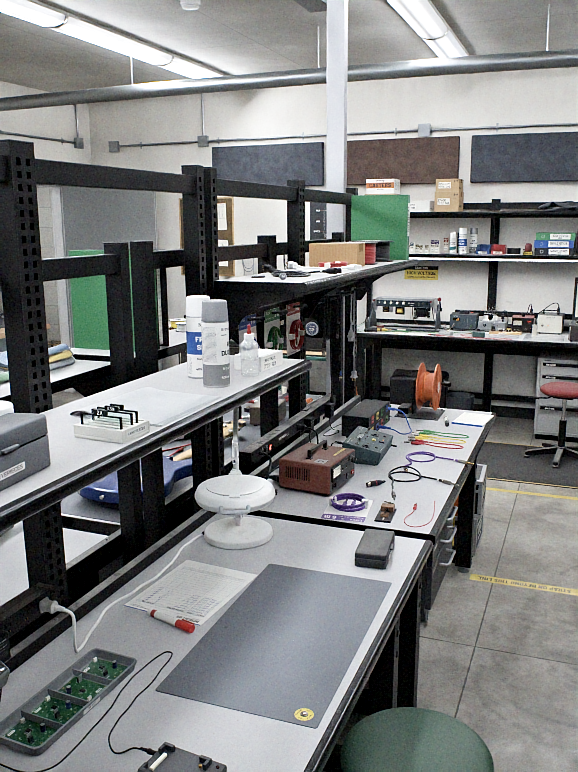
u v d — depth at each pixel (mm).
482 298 6407
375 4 4213
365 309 6807
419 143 6279
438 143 6223
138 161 7341
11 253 1482
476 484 3752
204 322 1768
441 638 3057
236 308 2278
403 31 4818
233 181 2361
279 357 2068
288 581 1892
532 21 4555
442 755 1632
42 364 1595
